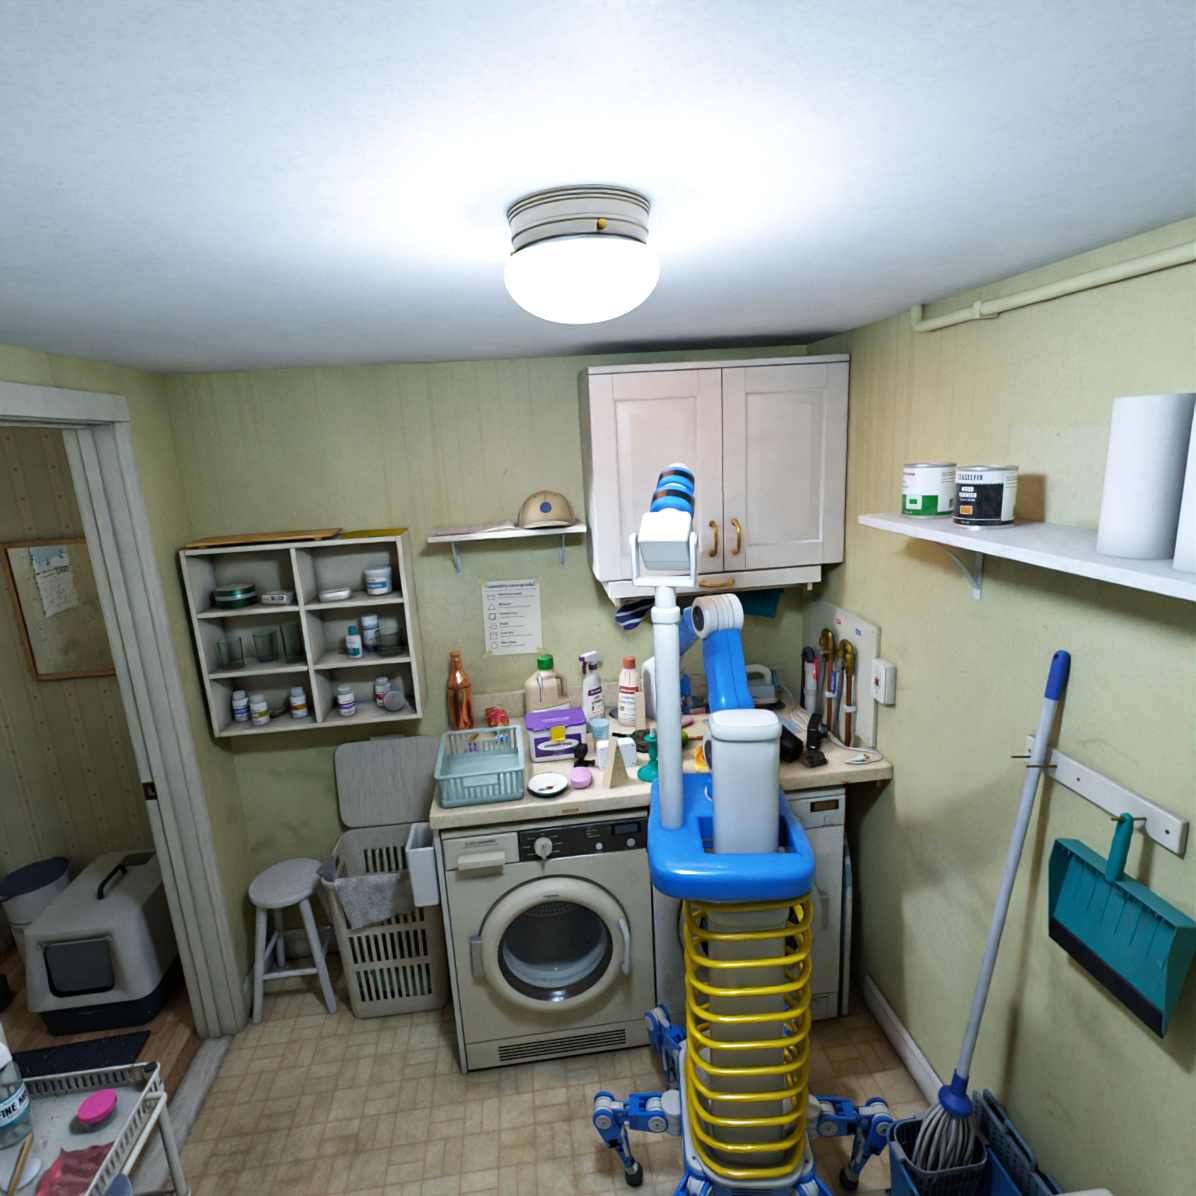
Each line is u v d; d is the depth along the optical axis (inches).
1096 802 49.30
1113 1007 49.95
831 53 19.96
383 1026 89.79
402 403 87.73
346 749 95.89
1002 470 49.89
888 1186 67.40
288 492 88.59
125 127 21.93
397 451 88.95
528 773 81.21
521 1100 78.54
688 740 85.19
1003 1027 62.42
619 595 83.25
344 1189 70.15
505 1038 81.69
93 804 108.43
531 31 18.04
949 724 66.97
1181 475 36.59
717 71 20.59
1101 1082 51.59
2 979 96.30
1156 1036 46.55
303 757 96.61
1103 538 39.88
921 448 67.99
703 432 80.19
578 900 76.33
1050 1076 56.92
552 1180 69.82
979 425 59.36
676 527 51.28
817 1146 71.56
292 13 16.75
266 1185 70.98
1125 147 28.54
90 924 88.92
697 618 60.24
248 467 87.39
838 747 83.08
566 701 92.36
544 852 74.99
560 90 21.17
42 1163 45.22
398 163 25.87
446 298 49.93
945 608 66.16
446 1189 69.57
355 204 29.90
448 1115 77.29
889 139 26.30
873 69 21.00
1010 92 23.04
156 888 95.86
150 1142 76.19
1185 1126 44.89
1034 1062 58.70
